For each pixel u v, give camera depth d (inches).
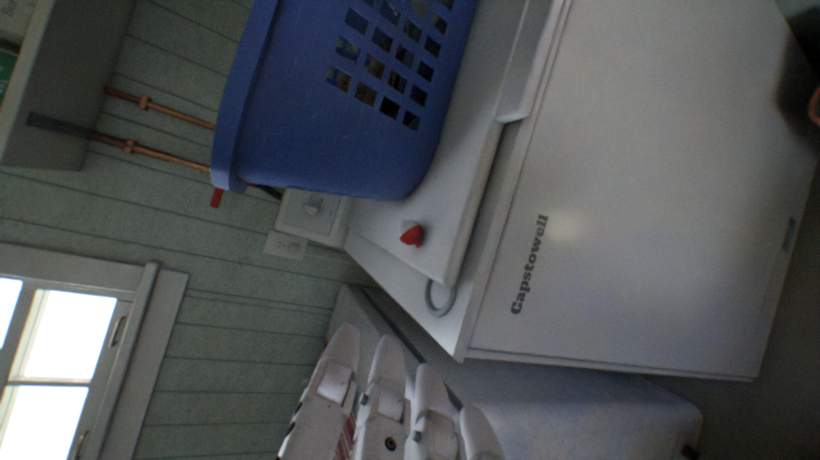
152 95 27.77
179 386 31.26
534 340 13.13
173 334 30.51
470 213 11.93
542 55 10.84
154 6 27.14
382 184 15.40
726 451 26.68
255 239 32.70
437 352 22.09
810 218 26.16
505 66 12.19
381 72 16.36
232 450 34.11
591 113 13.06
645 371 17.87
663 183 16.02
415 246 14.72
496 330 12.12
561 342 13.92
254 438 34.97
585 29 12.36
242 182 16.31
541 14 11.18
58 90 21.12
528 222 12.21
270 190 31.64
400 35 13.59
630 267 15.59
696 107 16.58
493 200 11.82
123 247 28.11
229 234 31.61
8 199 24.64
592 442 20.20
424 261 13.56
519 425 17.08
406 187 16.16
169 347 30.48
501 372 22.00
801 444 23.44
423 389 4.38
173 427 31.42
